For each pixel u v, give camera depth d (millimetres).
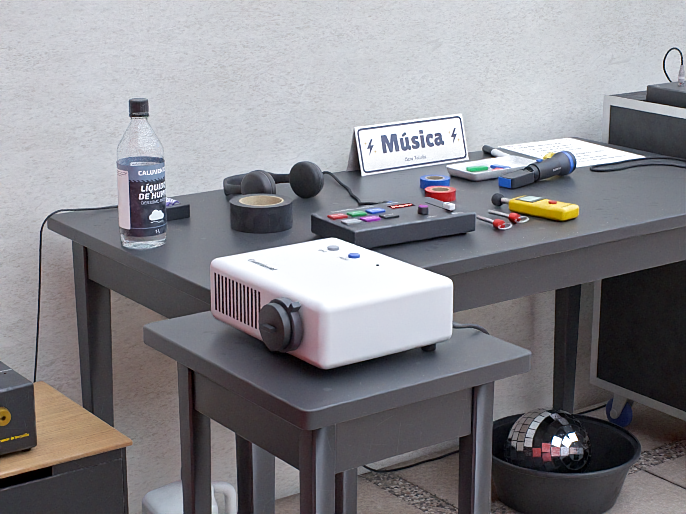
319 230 2579
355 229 2485
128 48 2845
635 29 3672
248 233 2618
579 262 2685
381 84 3233
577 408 3854
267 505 2371
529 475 3161
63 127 2800
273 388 1738
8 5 2681
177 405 3097
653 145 3412
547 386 3766
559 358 3587
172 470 3126
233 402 1882
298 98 3109
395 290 1799
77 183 2844
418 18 3254
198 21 2924
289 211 2641
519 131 3512
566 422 3263
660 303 3472
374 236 2500
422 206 2586
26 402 2431
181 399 1988
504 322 3623
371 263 1912
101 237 2589
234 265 1904
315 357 1759
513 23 3425
